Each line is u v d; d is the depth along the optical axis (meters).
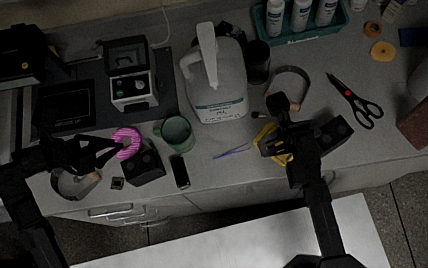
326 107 1.071
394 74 1.078
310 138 0.710
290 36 1.089
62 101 1.172
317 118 1.064
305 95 1.049
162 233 1.904
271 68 1.130
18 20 1.138
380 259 1.019
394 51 1.089
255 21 1.119
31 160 0.600
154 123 1.119
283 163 1.017
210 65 0.736
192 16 1.211
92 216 1.172
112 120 1.133
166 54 1.183
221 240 1.084
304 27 1.136
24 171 0.641
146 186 1.061
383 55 1.089
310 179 0.680
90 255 1.912
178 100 1.134
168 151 1.086
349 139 1.034
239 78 0.877
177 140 1.089
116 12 1.167
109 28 1.210
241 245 1.073
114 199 1.060
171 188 1.050
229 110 0.998
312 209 0.668
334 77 1.091
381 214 1.807
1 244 1.987
